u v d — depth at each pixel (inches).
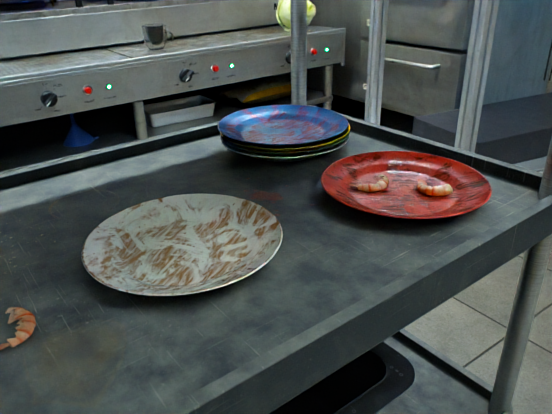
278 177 25.89
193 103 89.71
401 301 16.10
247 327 15.57
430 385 30.75
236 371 12.98
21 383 13.82
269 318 15.92
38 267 19.04
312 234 20.55
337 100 115.93
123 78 70.36
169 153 29.61
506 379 27.03
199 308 16.49
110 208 23.34
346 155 28.33
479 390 29.95
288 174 26.19
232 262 18.44
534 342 43.48
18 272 18.78
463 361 41.78
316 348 14.15
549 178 21.93
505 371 26.89
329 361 14.78
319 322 15.66
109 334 15.50
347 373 27.21
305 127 29.97
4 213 23.26
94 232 19.63
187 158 28.78
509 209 21.89
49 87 65.20
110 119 87.04
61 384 13.73
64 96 66.64
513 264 54.17
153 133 79.28
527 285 24.34
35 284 18.04
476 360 41.83
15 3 75.11
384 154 26.14
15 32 72.77
